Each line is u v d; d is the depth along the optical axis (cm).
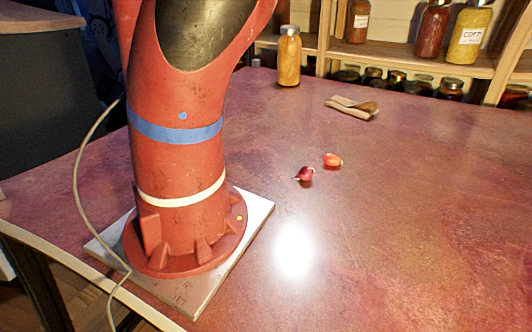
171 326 39.6
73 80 130.3
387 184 62.7
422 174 65.9
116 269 44.6
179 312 39.8
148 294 41.8
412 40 133.4
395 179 64.2
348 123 85.7
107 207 55.9
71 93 130.2
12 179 62.6
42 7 229.1
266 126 83.6
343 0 135.8
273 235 50.5
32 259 66.5
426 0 125.9
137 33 32.9
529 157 72.1
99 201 57.2
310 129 82.4
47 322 72.3
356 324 38.9
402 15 131.7
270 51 168.7
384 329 38.5
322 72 127.4
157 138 35.6
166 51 30.8
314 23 150.9
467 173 66.5
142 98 34.0
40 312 72.4
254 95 102.4
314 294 42.0
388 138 78.7
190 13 29.3
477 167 68.5
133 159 40.5
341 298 41.6
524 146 76.1
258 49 172.0
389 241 50.1
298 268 45.3
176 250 44.3
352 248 48.7
